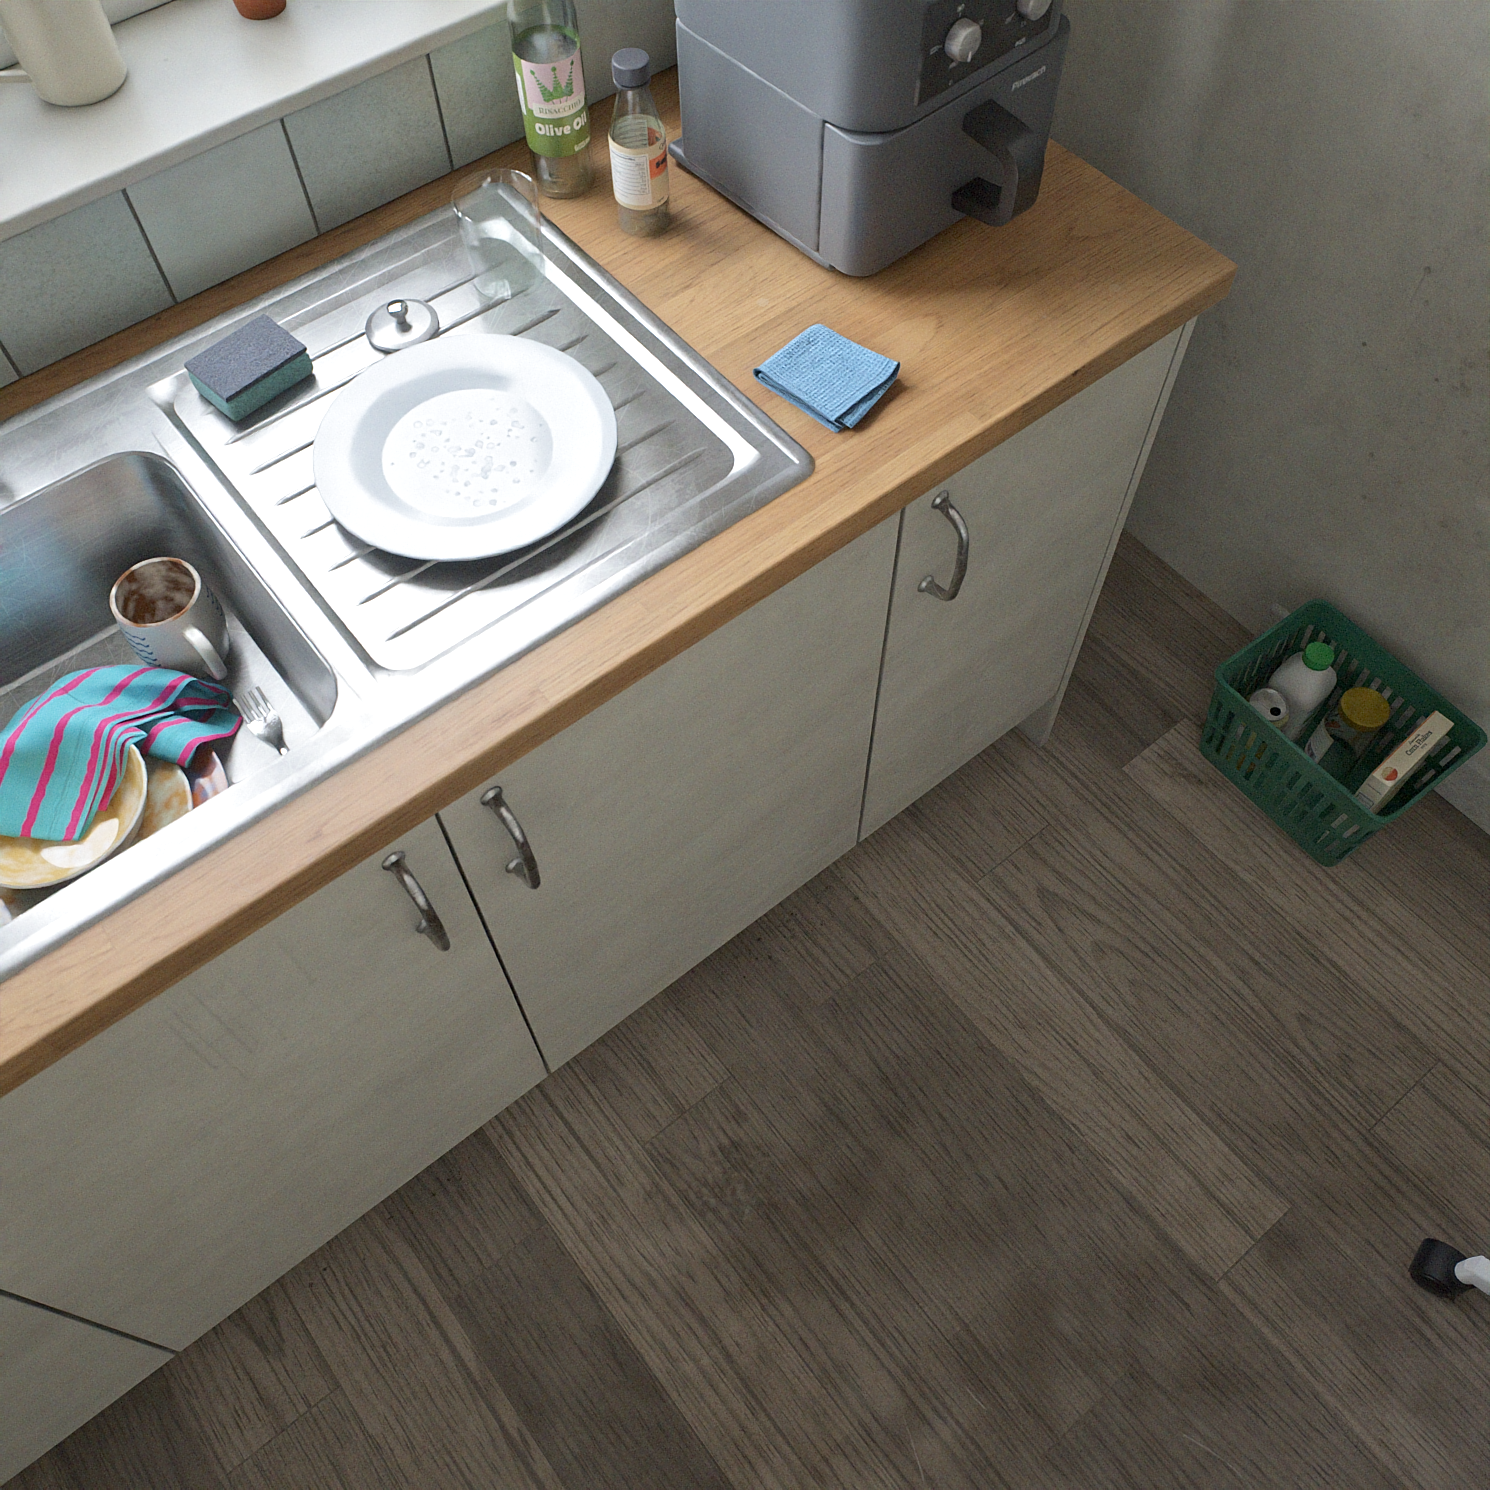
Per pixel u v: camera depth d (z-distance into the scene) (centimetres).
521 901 128.3
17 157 115.3
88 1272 123.1
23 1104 98.4
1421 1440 158.3
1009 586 153.6
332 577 111.1
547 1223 171.7
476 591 110.2
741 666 124.4
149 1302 136.1
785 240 131.4
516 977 139.6
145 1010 100.2
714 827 146.2
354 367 123.6
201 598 119.9
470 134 135.2
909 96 111.8
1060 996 186.7
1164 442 209.8
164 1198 122.7
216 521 113.7
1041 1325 165.1
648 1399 161.2
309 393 121.9
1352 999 186.1
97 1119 106.3
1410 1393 160.9
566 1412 160.6
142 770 112.1
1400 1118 177.7
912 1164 175.1
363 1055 129.0
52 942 93.9
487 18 126.8
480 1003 138.2
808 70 112.5
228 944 97.3
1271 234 172.9
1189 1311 165.7
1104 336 124.3
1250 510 203.1
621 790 125.9
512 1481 156.9
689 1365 163.1
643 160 124.3
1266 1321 165.1
